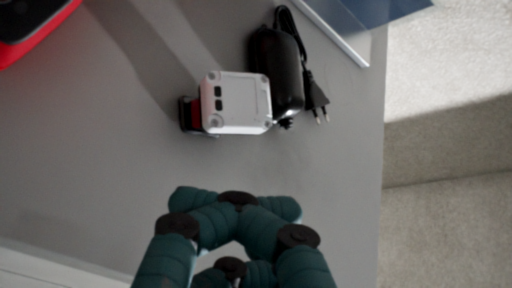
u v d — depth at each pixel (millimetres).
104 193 342
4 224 291
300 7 560
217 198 219
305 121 532
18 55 287
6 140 301
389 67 868
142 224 360
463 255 1142
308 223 503
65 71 338
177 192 221
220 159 429
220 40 458
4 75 307
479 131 1014
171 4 421
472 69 838
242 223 210
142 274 170
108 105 358
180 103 403
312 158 529
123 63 374
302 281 178
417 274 1196
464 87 887
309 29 572
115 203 347
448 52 808
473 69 838
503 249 1089
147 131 379
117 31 376
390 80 902
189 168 402
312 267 184
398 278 1225
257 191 456
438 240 1196
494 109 935
